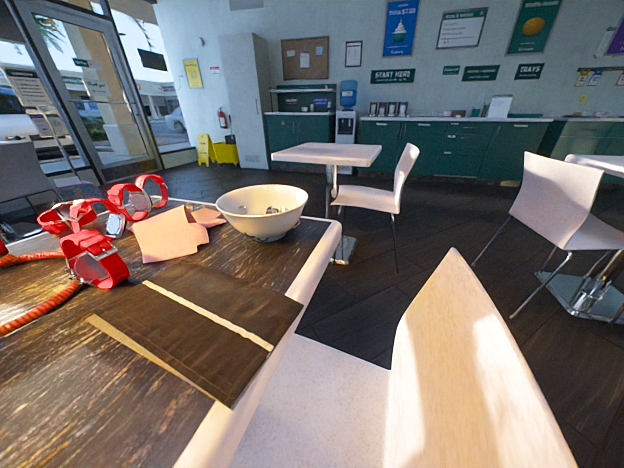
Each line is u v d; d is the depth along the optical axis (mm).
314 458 391
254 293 290
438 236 1974
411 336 390
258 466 377
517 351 203
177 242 382
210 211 523
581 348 1042
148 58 3737
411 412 324
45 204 2503
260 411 444
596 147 2909
